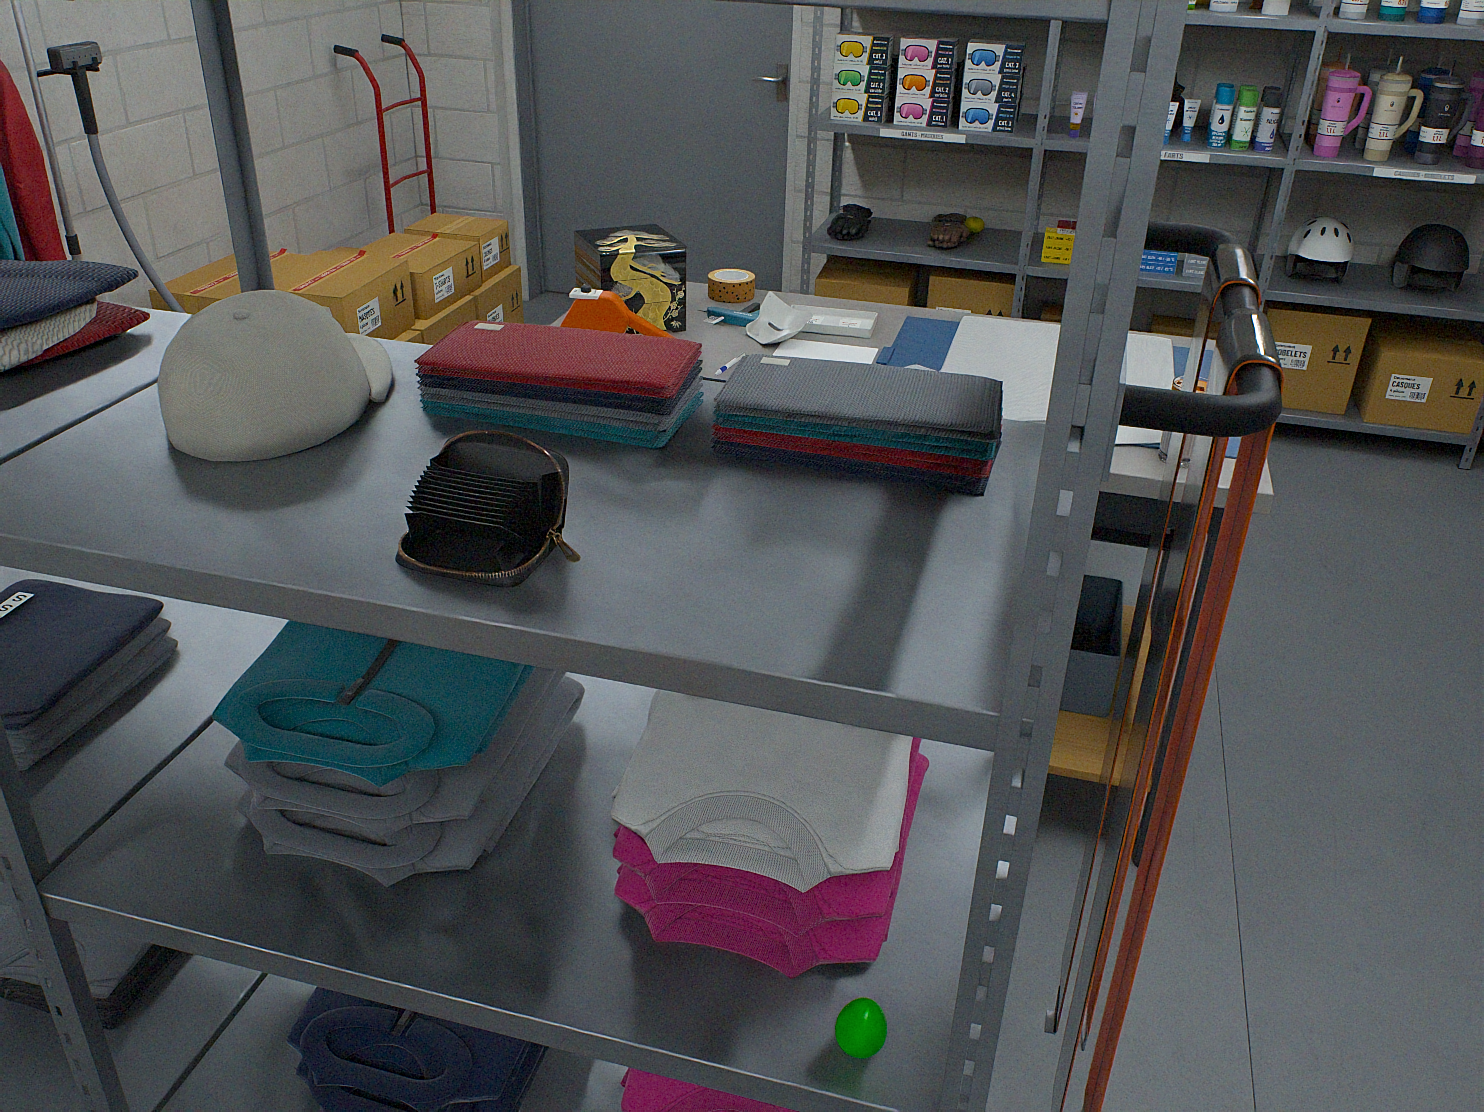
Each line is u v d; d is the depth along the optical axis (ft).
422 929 3.793
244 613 5.306
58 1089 4.775
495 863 4.046
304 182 15.541
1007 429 3.927
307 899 3.887
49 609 4.922
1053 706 2.558
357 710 3.947
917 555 3.205
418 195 18.233
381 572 3.061
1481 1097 7.065
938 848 4.161
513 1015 3.533
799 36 16.084
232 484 3.454
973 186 16.094
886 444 3.535
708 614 2.932
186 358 3.513
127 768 4.409
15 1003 5.119
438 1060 4.600
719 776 3.791
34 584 5.024
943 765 4.542
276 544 3.168
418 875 3.990
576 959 3.706
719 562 3.147
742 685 2.769
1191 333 15.305
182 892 3.899
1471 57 13.994
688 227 18.217
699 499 3.449
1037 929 8.086
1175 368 8.684
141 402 3.934
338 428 3.713
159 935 3.816
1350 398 15.260
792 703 2.755
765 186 17.630
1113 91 1.995
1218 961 7.890
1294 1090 7.073
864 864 3.538
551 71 17.688
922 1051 3.453
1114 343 2.181
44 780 4.341
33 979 5.012
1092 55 15.014
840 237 15.463
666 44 17.083
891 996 3.617
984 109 14.276
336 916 3.829
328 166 15.978
